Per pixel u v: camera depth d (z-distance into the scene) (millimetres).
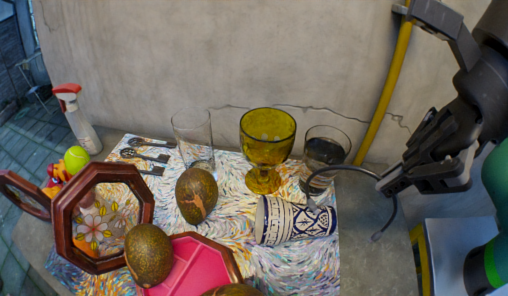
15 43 1845
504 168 178
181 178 306
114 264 194
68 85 320
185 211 293
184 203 291
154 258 192
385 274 236
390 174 169
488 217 281
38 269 163
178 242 278
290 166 437
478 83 80
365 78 332
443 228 308
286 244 299
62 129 1798
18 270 467
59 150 1523
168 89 414
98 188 352
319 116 399
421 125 171
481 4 160
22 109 2200
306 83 361
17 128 1745
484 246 187
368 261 262
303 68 344
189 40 341
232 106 417
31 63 2285
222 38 332
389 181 168
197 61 365
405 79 312
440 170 99
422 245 313
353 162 430
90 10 305
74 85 327
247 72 366
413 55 281
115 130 513
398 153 421
